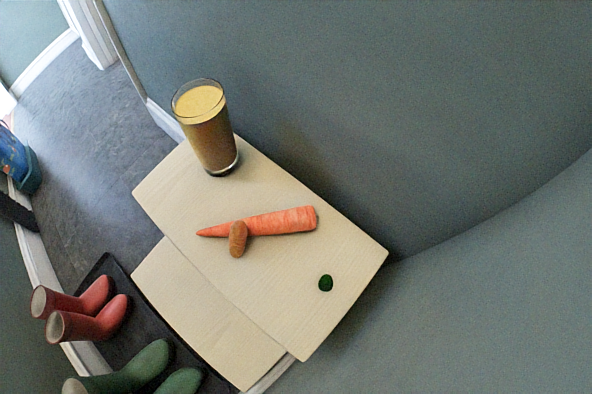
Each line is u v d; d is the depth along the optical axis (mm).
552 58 60
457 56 116
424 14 110
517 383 51
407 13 118
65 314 408
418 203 259
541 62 69
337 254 349
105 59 1097
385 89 184
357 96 212
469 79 122
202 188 383
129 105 1002
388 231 354
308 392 275
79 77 1146
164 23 319
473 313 127
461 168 181
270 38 222
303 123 305
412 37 130
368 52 166
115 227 780
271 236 357
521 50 76
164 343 586
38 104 1092
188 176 391
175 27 310
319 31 179
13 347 249
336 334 405
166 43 373
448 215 233
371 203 333
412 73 154
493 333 94
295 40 205
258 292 328
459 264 196
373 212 346
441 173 203
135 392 546
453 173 192
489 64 102
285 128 344
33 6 741
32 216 722
